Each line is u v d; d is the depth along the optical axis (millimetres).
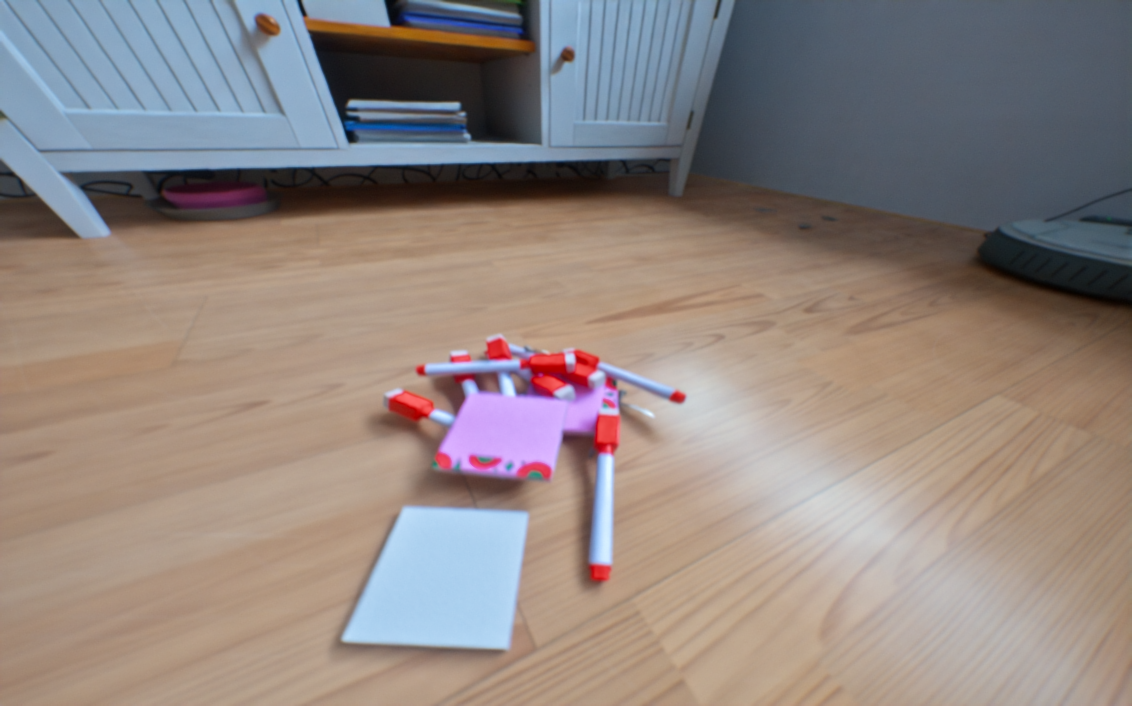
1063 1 710
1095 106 719
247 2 563
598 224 856
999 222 879
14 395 320
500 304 496
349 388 341
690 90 953
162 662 173
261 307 468
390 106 752
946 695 171
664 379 368
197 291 501
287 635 183
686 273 612
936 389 367
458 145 831
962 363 409
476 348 404
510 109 969
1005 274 655
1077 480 278
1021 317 511
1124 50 675
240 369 360
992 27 790
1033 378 388
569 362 311
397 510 241
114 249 625
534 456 245
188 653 176
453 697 166
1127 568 224
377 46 779
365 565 212
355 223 802
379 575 200
